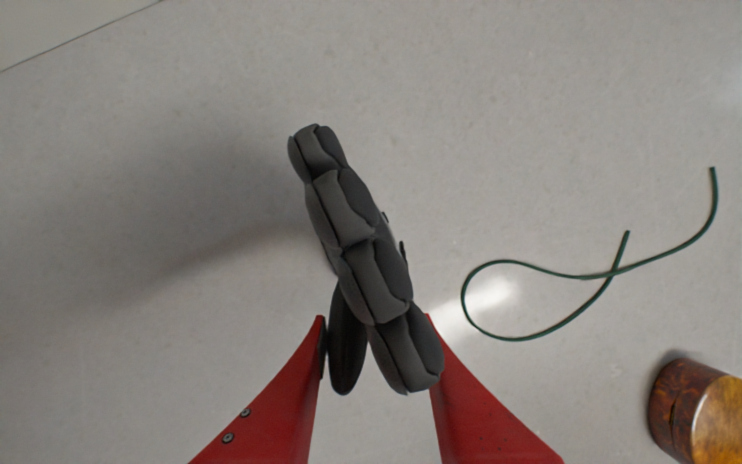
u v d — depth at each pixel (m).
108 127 0.360
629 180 0.400
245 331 0.367
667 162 0.404
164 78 0.365
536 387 0.389
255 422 0.107
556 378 0.390
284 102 0.374
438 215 0.384
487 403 0.113
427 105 0.385
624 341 0.397
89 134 0.359
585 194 0.396
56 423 0.352
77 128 0.358
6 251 0.351
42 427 0.351
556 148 0.395
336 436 0.372
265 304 0.369
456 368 0.128
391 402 0.377
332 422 0.372
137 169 0.362
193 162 0.366
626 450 0.395
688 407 0.353
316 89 0.376
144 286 0.360
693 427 0.345
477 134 0.388
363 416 0.374
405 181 0.382
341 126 0.378
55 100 0.357
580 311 0.389
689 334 0.403
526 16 0.395
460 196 0.386
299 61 0.375
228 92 0.369
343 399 0.373
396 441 0.376
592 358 0.394
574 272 0.394
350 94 0.379
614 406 0.395
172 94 0.365
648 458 0.397
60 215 0.355
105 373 0.356
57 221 0.355
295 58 0.375
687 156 0.406
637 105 0.403
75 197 0.357
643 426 0.397
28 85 0.355
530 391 0.388
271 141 0.372
